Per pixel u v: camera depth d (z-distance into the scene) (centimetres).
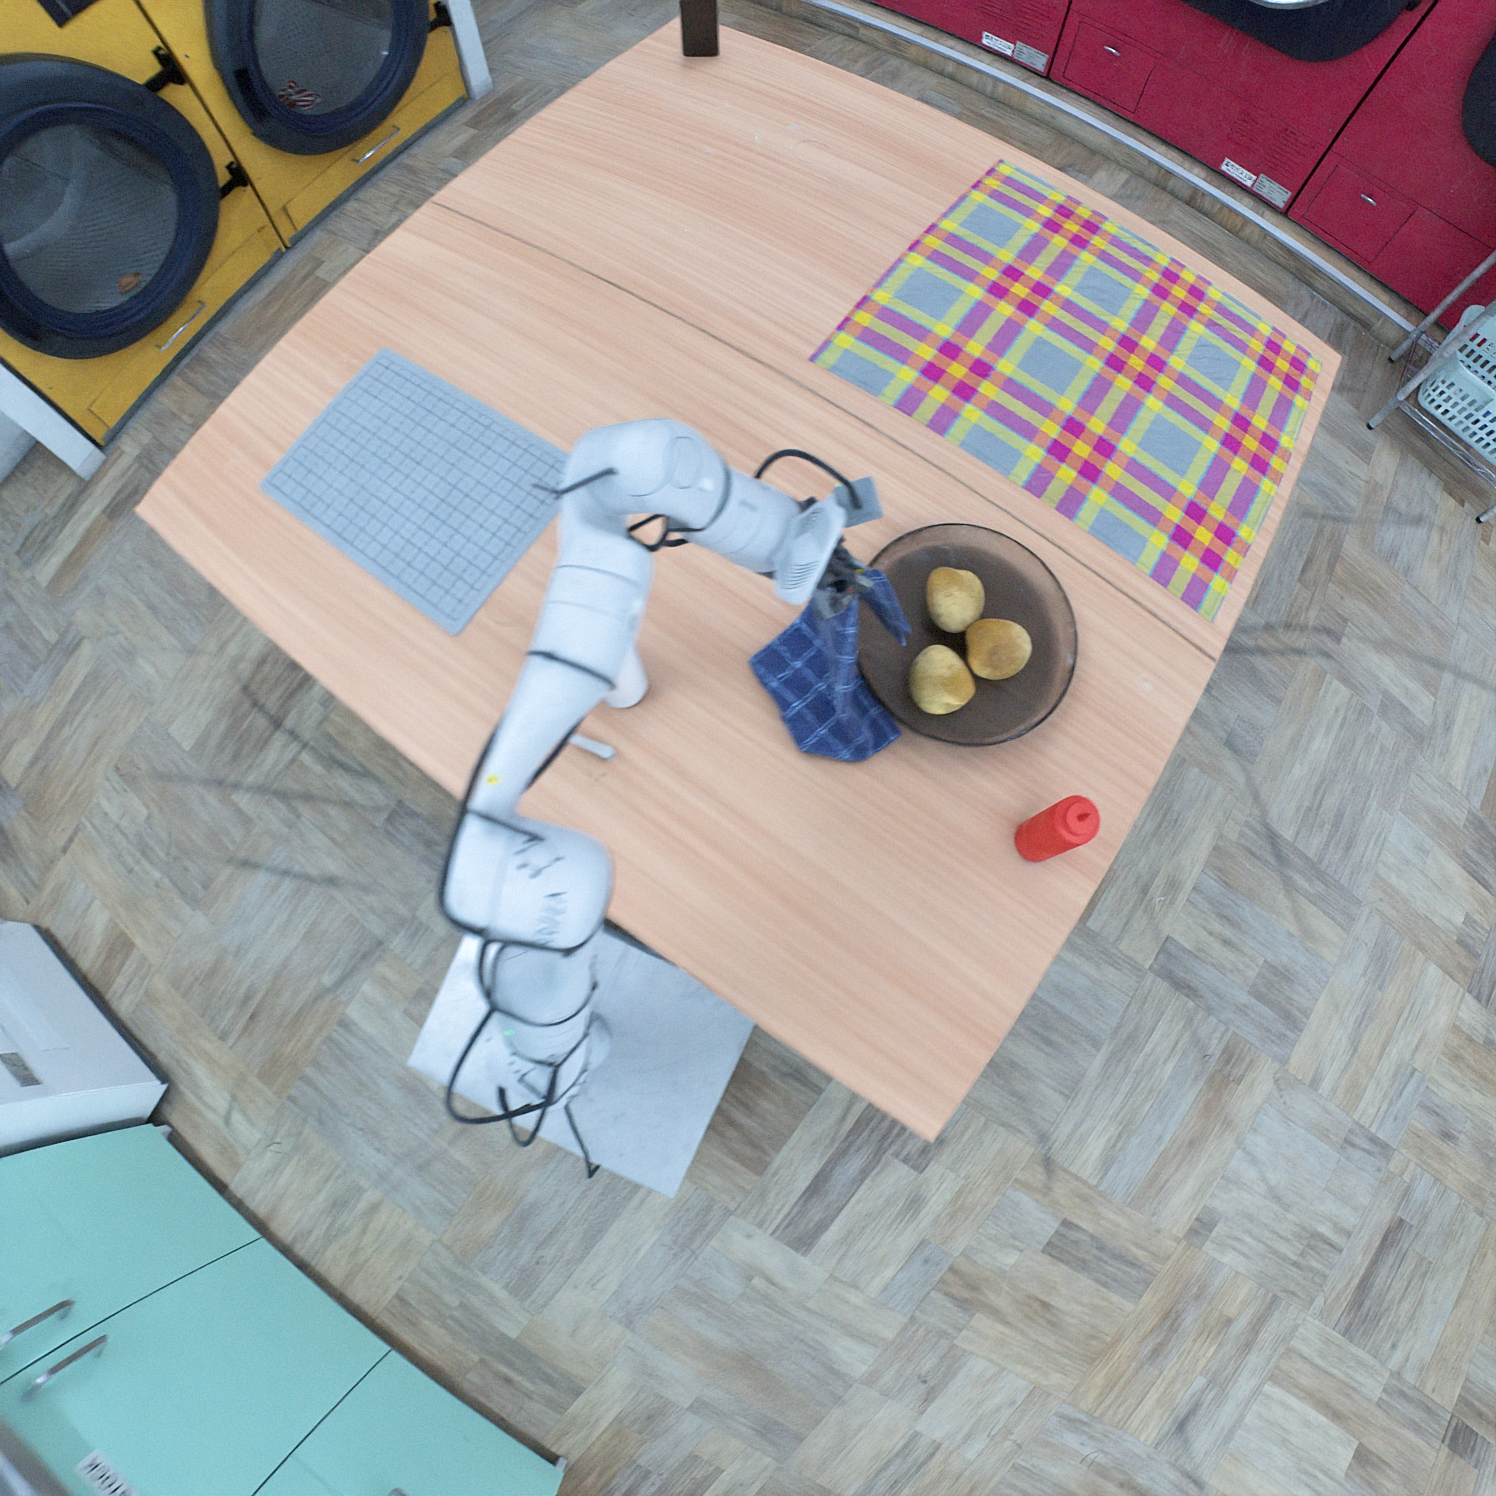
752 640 117.0
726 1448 155.9
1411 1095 172.5
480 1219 168.9
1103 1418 156.0
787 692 112.9
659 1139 120.2
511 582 119.0
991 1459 154.3
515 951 74.0
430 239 135.2
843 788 112.3
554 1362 160.9
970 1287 165.5
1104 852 110.4
